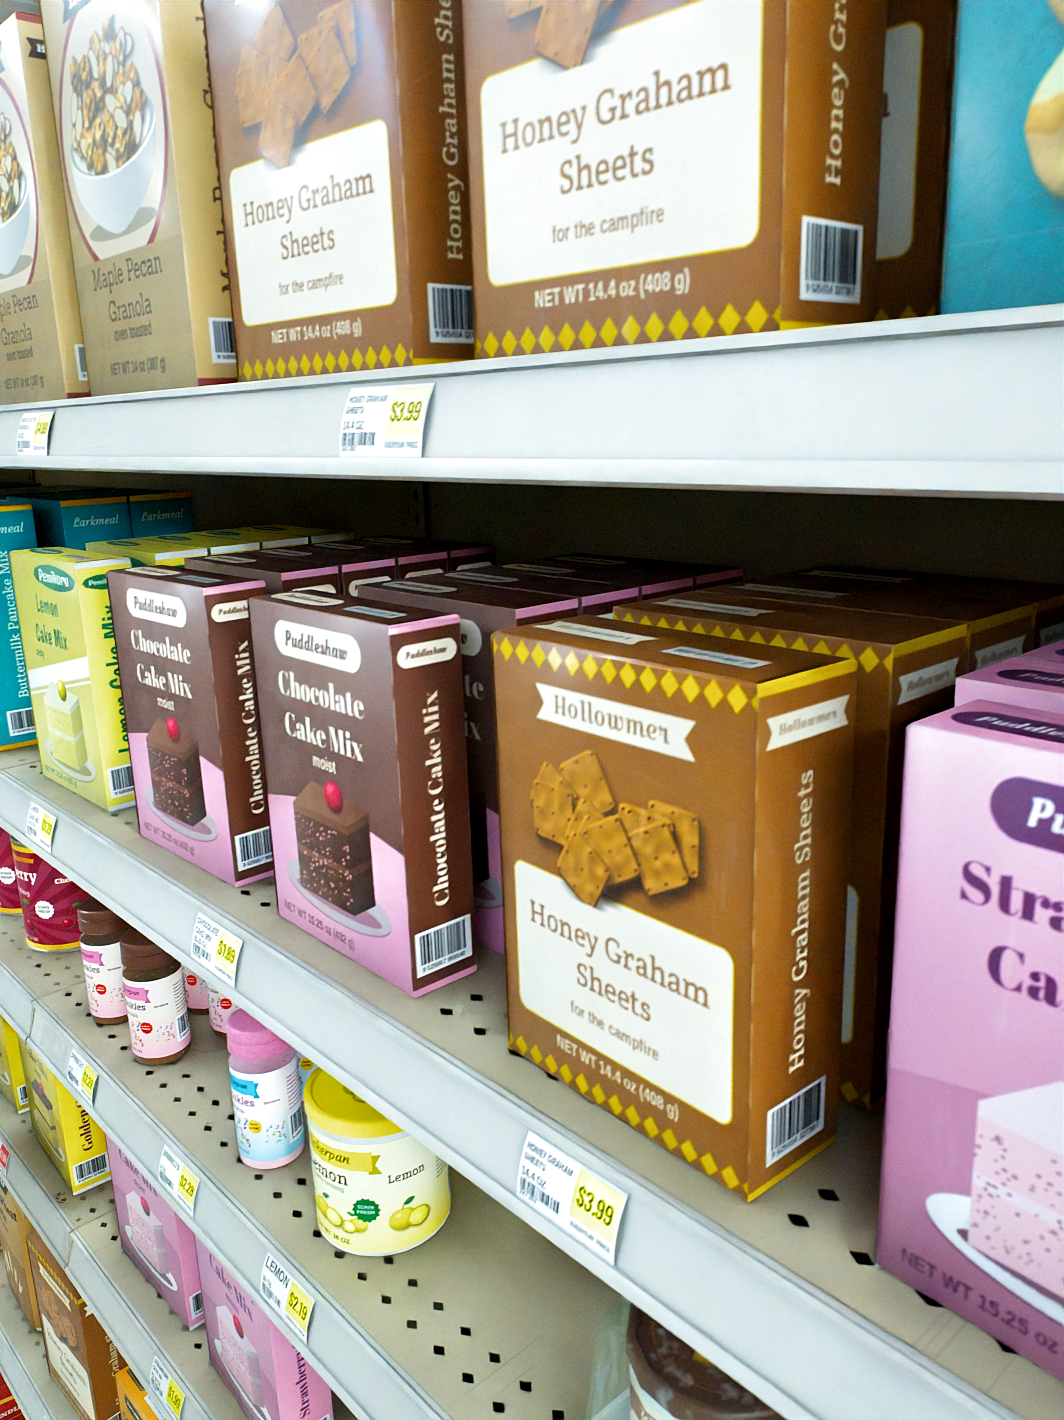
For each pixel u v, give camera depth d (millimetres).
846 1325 349
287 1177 761
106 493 1106
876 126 348
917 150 360
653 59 344
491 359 385
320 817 589
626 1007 434
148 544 898
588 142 369
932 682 425
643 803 405
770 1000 387
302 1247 695
